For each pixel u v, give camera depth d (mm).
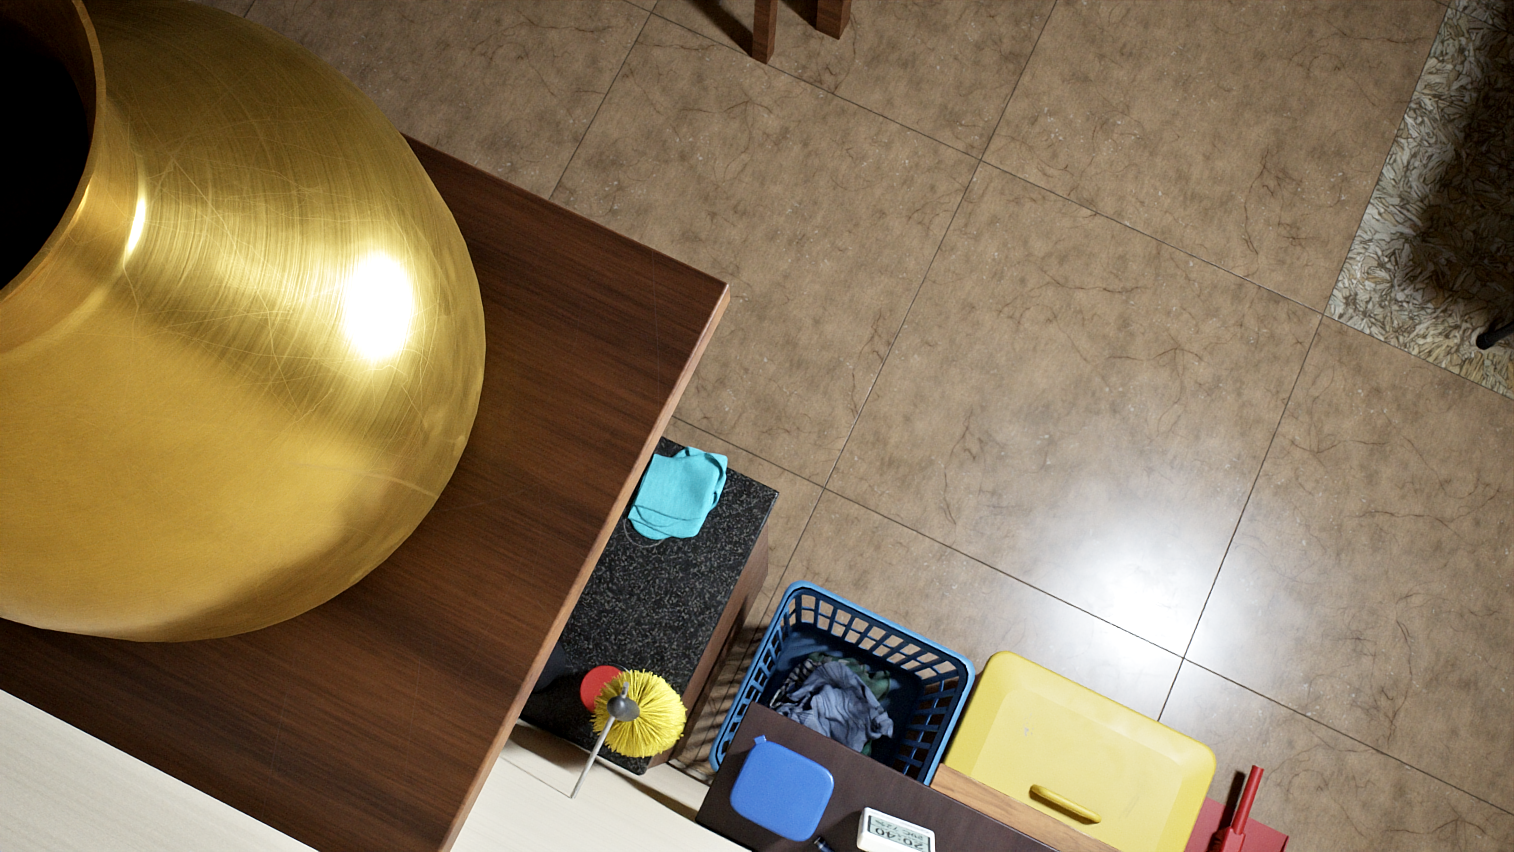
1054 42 2920
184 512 409
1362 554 2701
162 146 387
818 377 2756
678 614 1777
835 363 2763
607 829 1088
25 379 371
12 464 386
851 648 2635
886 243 2818
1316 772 2612
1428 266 2830
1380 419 2759
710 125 2866
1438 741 2628
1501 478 2739
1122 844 2271
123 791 473
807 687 2481
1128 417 2750
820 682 2491
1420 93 2911
